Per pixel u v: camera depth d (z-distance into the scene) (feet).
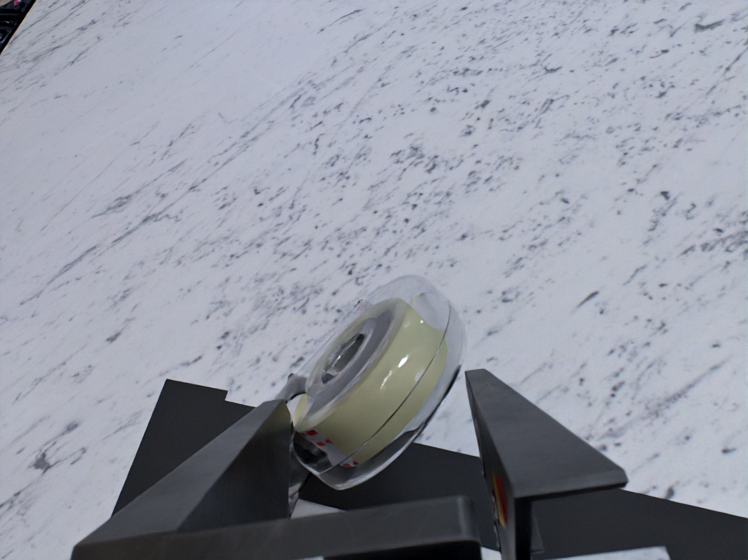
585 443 0.403
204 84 1.367
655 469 0.848
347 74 1.299
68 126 1.386
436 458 0.907
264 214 1.172
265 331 1.058
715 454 0.843
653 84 1.141
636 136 1.097
